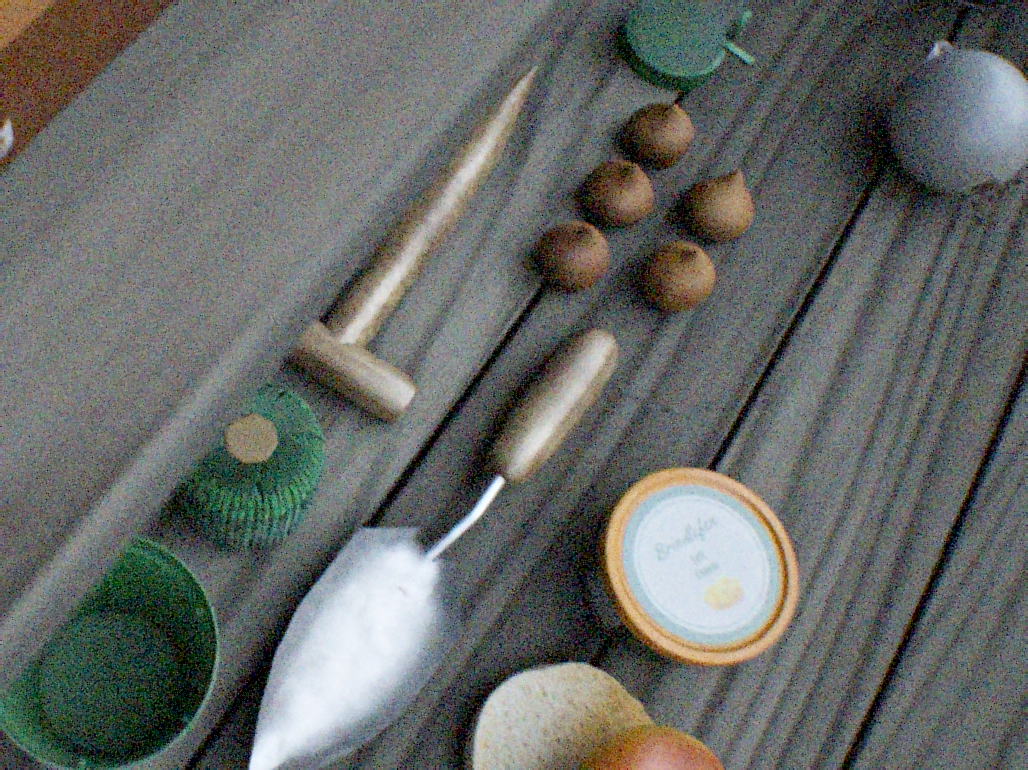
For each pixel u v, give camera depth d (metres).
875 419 0.605
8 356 0.135
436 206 0.614
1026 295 0.646
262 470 0.502
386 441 0.587
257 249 0.143
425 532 0.566
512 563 0.561
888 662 0.548
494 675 0.537
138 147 0.149
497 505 0.574
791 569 0.516
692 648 0.498
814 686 0.540
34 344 0.136
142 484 0.132
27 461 0.130
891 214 0.666
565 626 0.548
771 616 0.507
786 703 0.536
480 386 0.603
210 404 0.137
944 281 0.647
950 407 0.610
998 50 0.732
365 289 0.593
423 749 0.520
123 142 0.150
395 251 0.602
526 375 0.607
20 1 0.126
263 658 0.538
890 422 0.605
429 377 0.604
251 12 0.161
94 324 0.138
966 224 0.666
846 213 0.665
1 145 0.142
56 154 0.148
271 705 0.504
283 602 0.548
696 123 0.688
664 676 0.540
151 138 0.150
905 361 0.622
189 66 0.156
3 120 0.138
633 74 0.703
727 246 0.650
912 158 0.645
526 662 0.540
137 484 0.132
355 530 0.566
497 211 0.652
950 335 0.631
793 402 0.607
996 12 0.748
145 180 0.147
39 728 0.482
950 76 0.619
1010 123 0.605
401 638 0.538
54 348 0.136
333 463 0.580
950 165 0.626
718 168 0.674
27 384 0.134
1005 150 0.610
